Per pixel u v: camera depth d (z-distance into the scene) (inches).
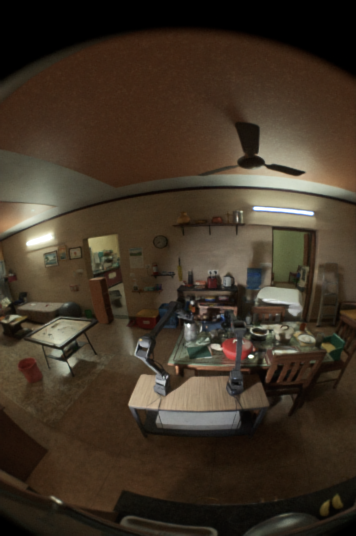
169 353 107.13
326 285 118.36
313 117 20.40
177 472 35.88
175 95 21.83
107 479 30.48
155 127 38.30
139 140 46.04
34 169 45.81
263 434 47.42
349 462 20.73
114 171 72.28
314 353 41.46
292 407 51.97
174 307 49.30
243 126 24.55
